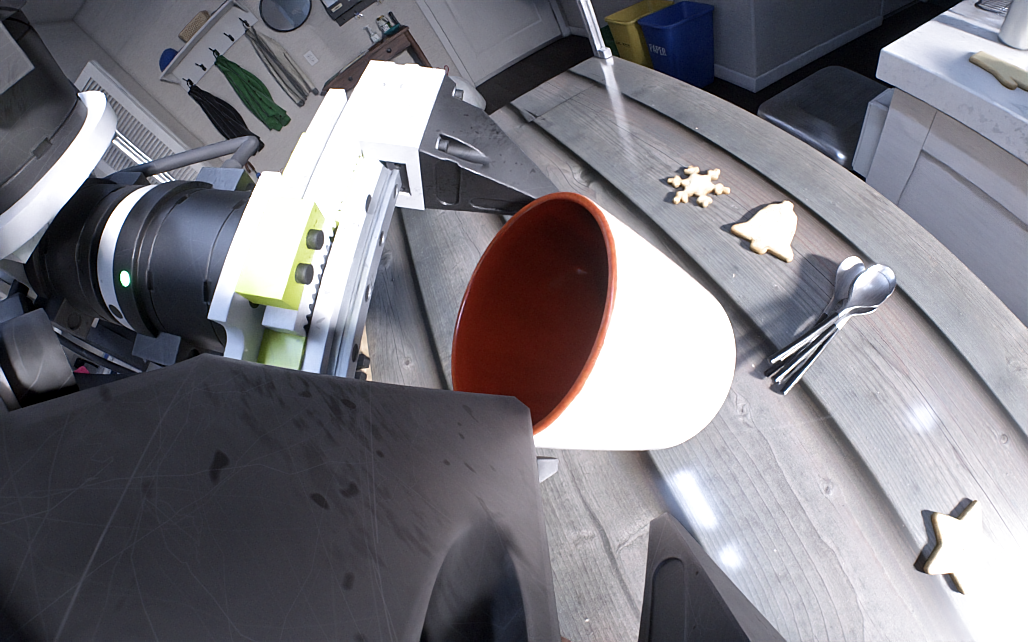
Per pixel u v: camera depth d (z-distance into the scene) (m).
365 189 0.108
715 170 0.344
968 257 0.240
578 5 0.514
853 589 0.136
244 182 0.105
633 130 0.440
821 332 0.215
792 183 0.302
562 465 0.272
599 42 0.572
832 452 0.189
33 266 0.060
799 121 0.528
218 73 1.820
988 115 0.141
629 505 0.236
